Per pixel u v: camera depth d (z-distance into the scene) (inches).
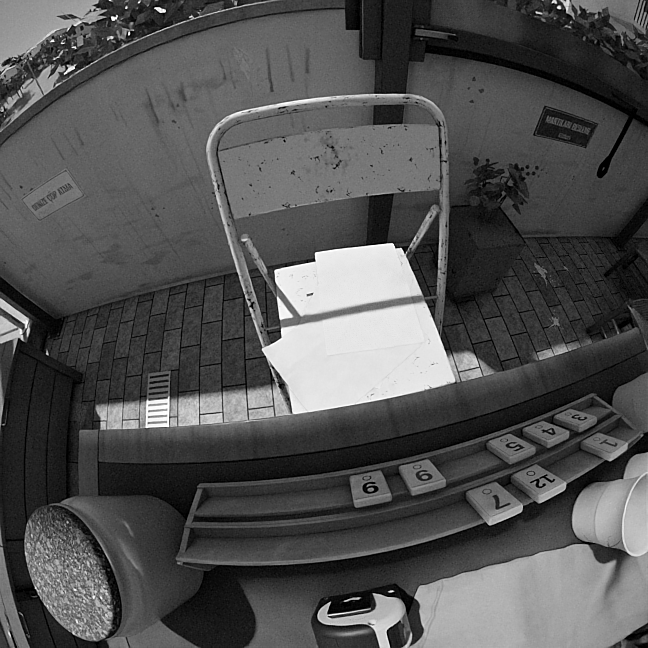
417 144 17.60
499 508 5.74
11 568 11.44
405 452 9.40
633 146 27.97
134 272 43.44
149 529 6.05
